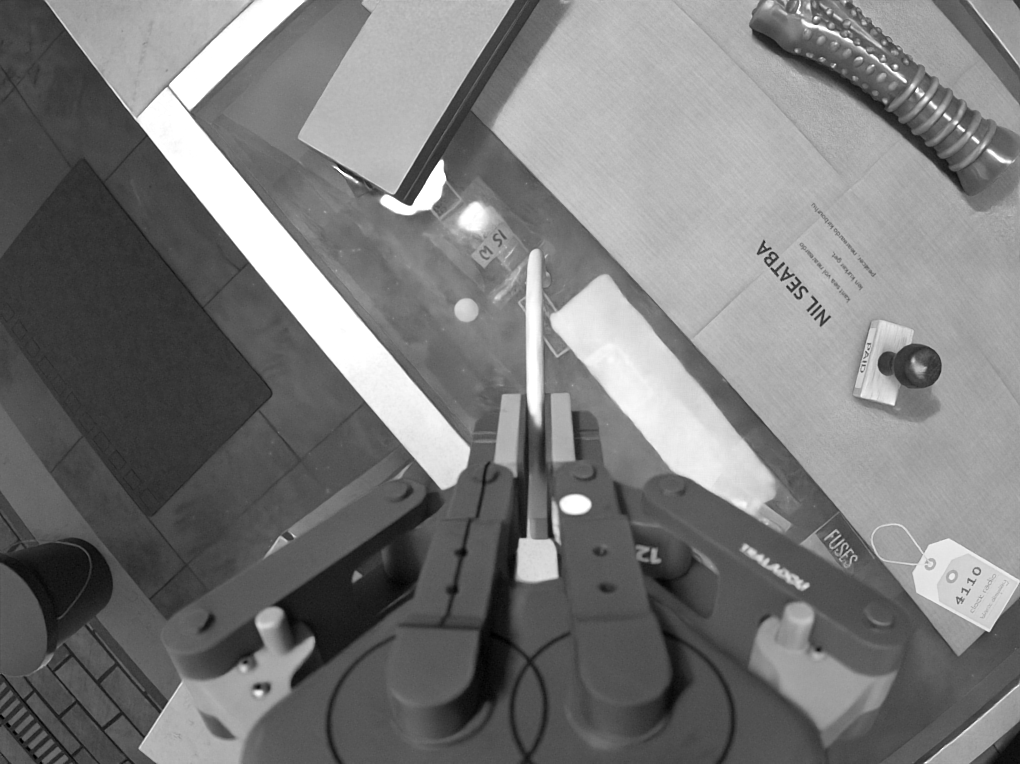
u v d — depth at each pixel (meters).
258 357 1.388
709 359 0.416
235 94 0.450
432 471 0.439
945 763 0.434
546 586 0.111
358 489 0.810
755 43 0.394
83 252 1.389
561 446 0.151
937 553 0.415
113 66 0.428
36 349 1.420
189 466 1.416
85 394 1.420
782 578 0.106
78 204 1.380
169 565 1.450
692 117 0.402
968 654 0.504
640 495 0.139
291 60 0.498
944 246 0.397
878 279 0.403
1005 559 0.413
